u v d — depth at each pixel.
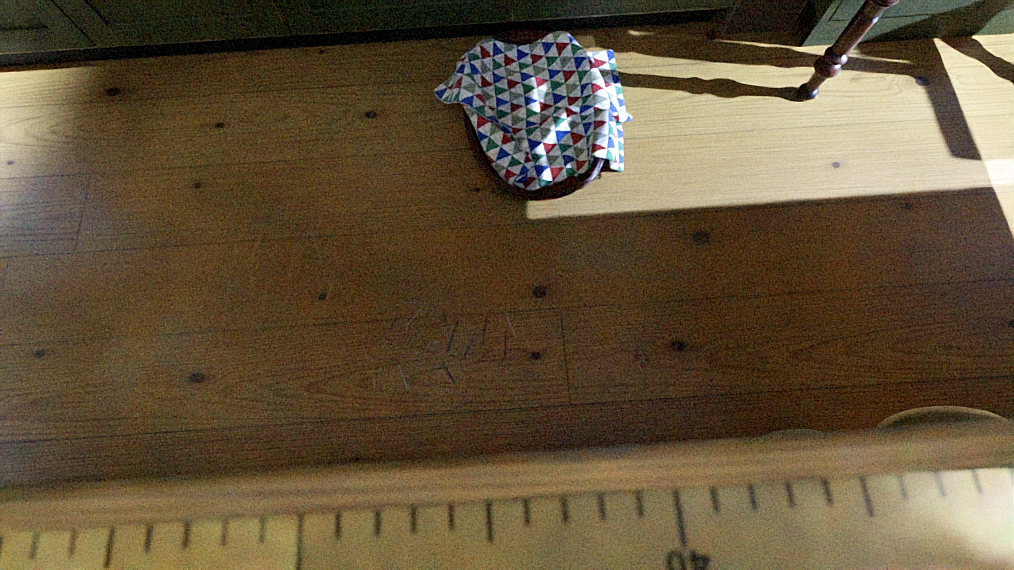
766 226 1.172
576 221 1.183
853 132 1.243
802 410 1.048
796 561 0.139
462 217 1.190
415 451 1.035
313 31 1.223
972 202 1.182
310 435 1.048
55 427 1.060
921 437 0.150
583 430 1.043
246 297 1.139
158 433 1.054
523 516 0.144
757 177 1.210
